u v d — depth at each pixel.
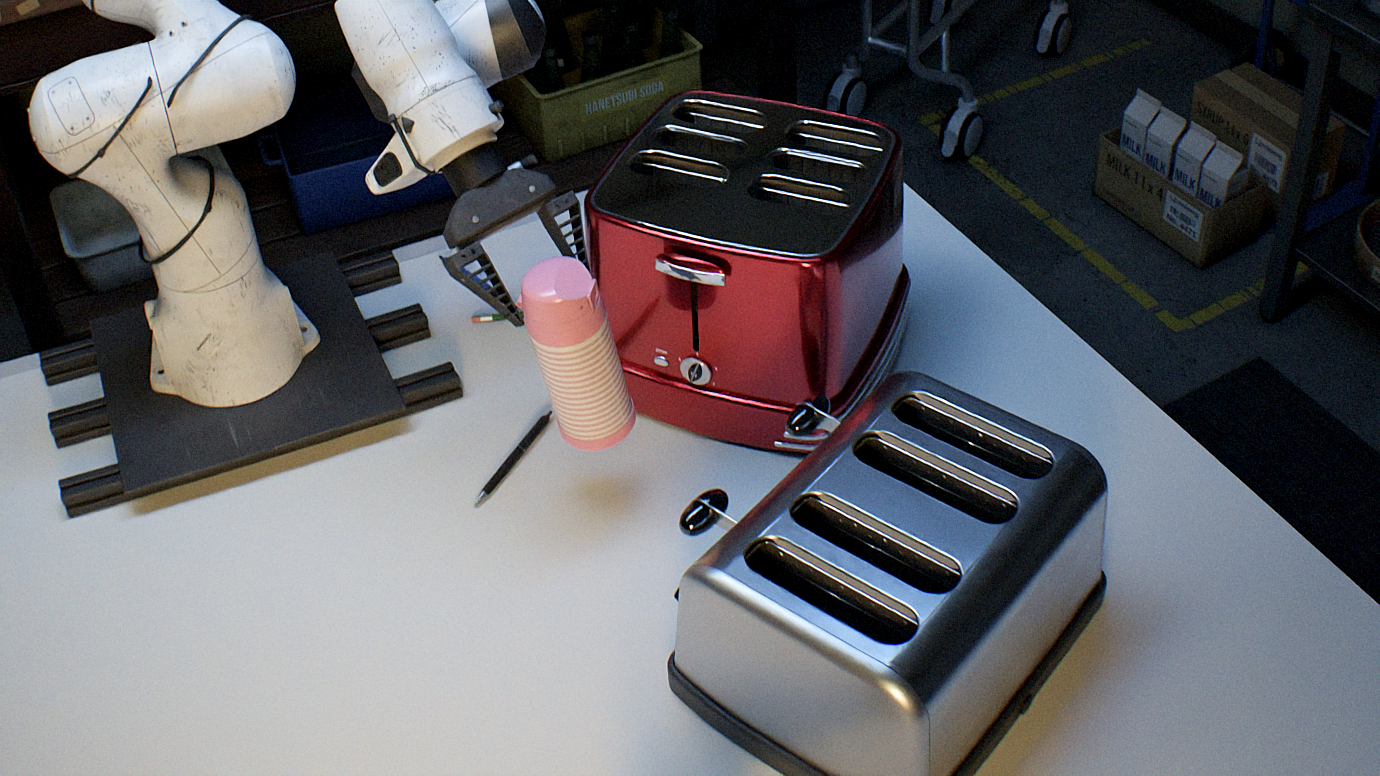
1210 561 1.149
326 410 1.399
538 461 1.363
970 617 0.952
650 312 1.343
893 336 1.409
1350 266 2.322
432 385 1.432
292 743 1.081
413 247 1.701
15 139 2.903
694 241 1.283
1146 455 1.276
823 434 1.315
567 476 1.342
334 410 1.399
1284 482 2.124
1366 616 1.062
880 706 0.911
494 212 1.220
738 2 3.636
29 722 1.102
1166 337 2.484
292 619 1.202
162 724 1.101
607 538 1.266
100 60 1.283
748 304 1.281
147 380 1.456
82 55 2.231
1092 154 3.031
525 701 1.108
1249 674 1.035
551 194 1.258
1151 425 1.310
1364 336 2.401
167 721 1.103
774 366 1.301
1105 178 2.849
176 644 1.180
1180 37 3.434
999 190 2.953
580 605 1.197
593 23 3.104
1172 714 1.015
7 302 2.887
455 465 1.367
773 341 1.288
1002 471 1.065
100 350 1.504
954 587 0.999
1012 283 1.530
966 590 0.967
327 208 2.704
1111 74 3.314
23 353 2.732
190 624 1.201
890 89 3.355
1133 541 1.185
